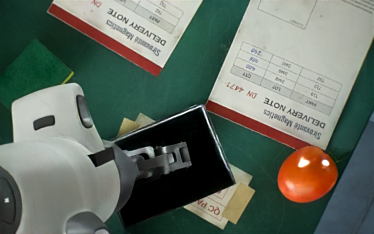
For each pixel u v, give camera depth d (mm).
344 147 1090
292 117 1087
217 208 1084
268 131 1086
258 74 1088
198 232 1084
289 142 1086
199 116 1079
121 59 1087
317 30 1091
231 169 1086
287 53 1089
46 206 691
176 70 1088
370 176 1731
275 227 1085
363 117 1091
